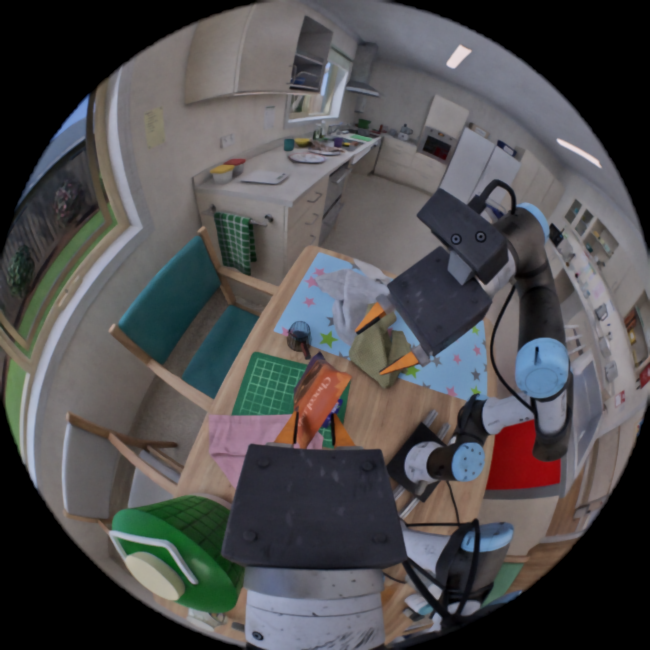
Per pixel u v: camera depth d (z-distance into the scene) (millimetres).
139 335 567
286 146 1272
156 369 632
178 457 976
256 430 517
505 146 1834
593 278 1246
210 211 1009
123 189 499
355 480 97
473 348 757
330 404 166
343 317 720
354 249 2114
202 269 788
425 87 1833
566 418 140
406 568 88
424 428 553
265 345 651
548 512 700
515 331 1940
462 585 64
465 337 779
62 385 378
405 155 2918
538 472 530
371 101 2511
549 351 112
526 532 653
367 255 2095
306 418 177
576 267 1662
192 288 766
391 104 2445
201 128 657
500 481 780
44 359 282
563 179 1503
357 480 97
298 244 1250
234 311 1048
